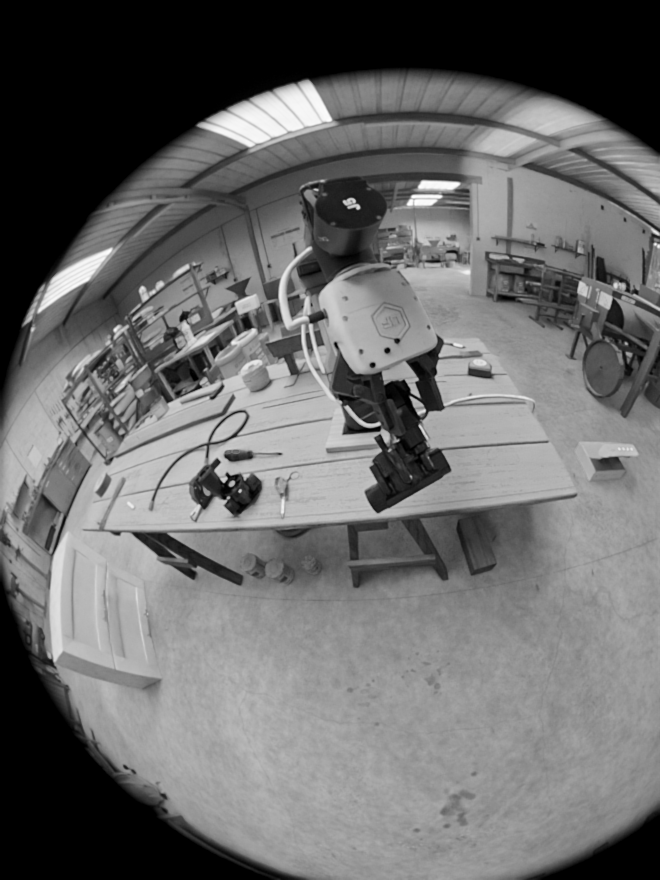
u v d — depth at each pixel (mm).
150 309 1696
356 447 570
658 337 1054
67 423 1603
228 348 1647
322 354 931
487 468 522
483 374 721
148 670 649
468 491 492
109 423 1707
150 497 551
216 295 3306
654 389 1790
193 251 2266
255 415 715
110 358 2463
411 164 1835
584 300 1644
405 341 222
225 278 3079
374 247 8304
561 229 2631
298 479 540
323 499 504
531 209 2414
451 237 7858
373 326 203
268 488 531
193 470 597
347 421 570
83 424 2111
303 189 108
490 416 621
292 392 768
